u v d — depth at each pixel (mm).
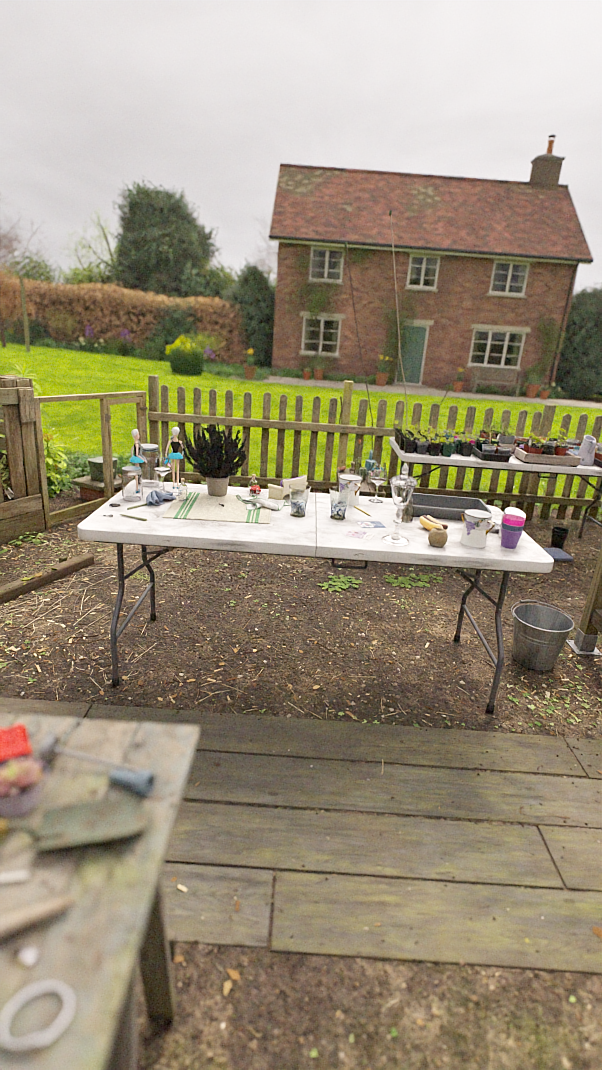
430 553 2103
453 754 2155
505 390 19683
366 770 2042
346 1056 1218
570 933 1519
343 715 2338
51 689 2365
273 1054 1216
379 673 2653
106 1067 887
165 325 19887
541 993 1371
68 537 4018
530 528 5004
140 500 2481
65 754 923
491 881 1650
